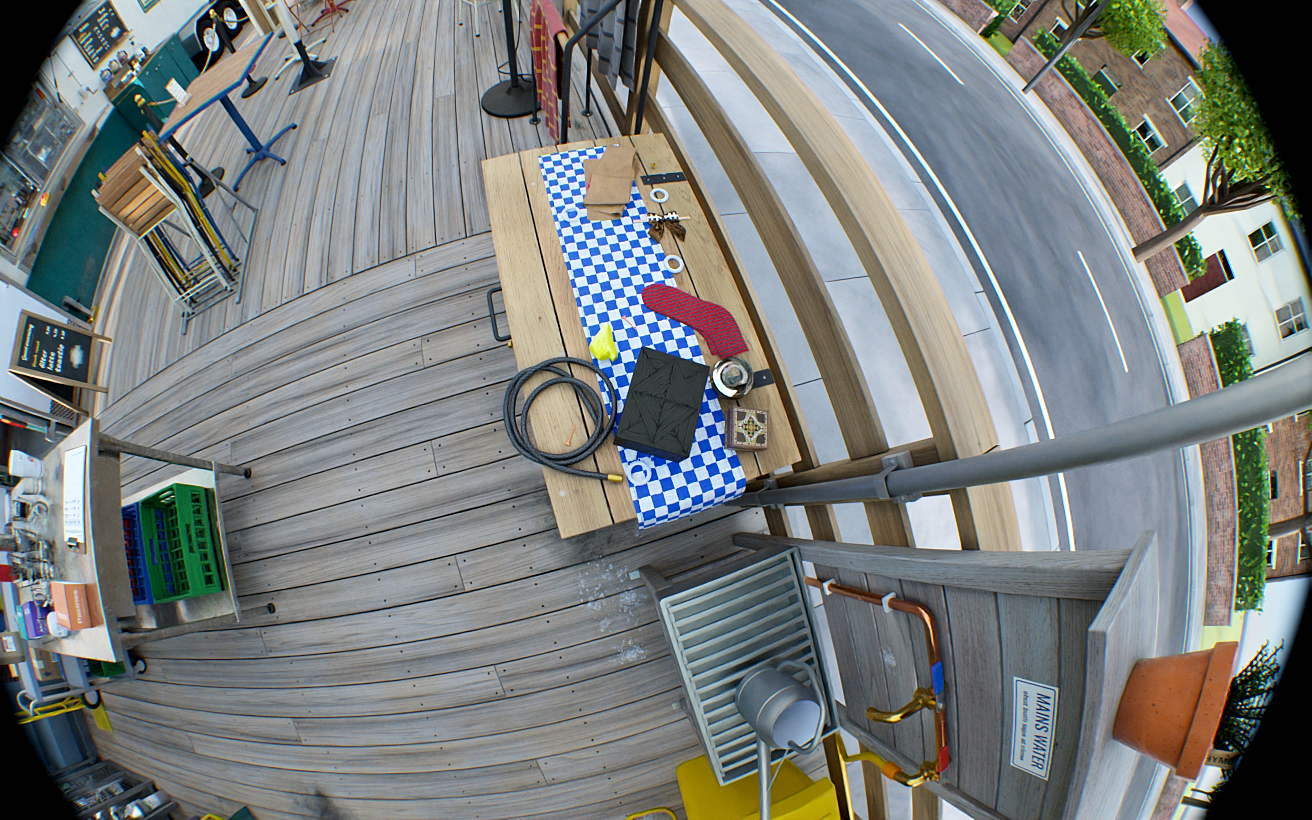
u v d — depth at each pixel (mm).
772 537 1168
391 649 1198
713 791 988
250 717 963
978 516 465
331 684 1110
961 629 461
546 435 868
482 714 1188
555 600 1332
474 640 1258
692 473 885
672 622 902
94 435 441
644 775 1196
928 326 525
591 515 841
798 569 953
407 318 1495
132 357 1201
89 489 394
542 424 872
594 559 1397
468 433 1427
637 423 796
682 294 979
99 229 1083
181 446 1192
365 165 1655
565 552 1376
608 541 1404
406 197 1642
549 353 910
